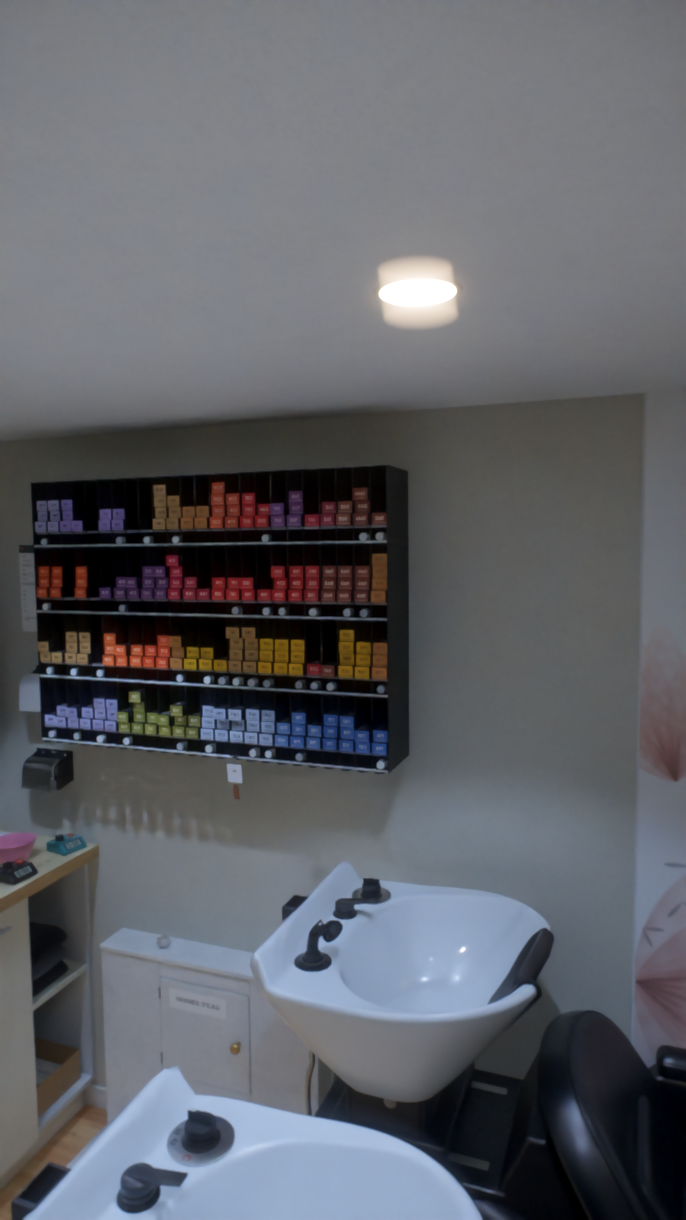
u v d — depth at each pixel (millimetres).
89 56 562
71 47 552
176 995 2318
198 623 2116
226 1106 1223
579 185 772
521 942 1785
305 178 751
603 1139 1424
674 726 1872
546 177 755
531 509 1951
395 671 1980
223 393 1790
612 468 1876
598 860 1962
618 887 1950
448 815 2092
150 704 2222
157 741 2258
